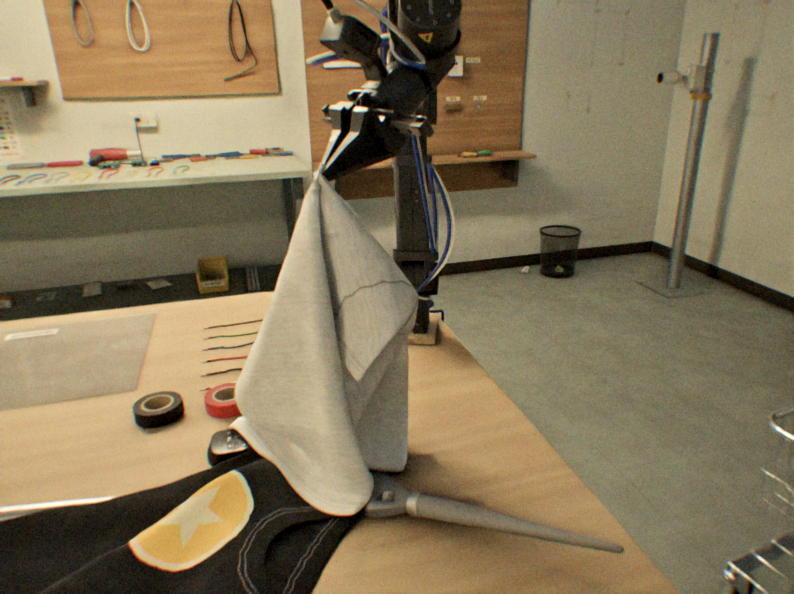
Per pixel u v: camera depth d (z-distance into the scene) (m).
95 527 0.597
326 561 0.563
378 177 3.511
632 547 0.574
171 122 3.118
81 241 3.189
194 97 3.110
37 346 1.010
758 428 2.223
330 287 0.636
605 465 2.033
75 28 2.845
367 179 3.497
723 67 3.491
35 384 0.888
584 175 3.921
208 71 3.067
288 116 3.273
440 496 0.645
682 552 1.671
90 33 2.858
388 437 0.701
